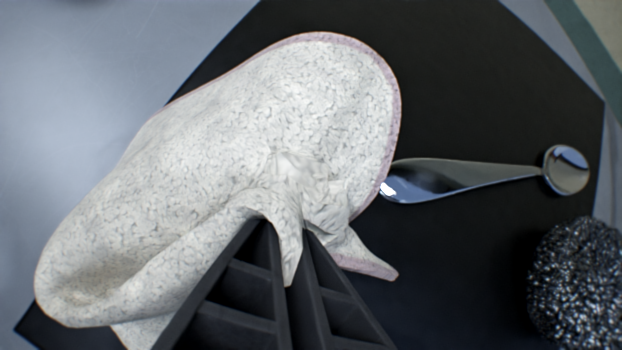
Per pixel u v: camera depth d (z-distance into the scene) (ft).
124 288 0.231
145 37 0.668
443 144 0.623
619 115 1.770
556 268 0.491
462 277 0.562
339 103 0.278
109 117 0.618
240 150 0.254
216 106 0.298
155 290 0.230
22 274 0.502
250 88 0.290
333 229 0.264
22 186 0.530
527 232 0.620
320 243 0.250
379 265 0.325
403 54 0.659
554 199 0.662
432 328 0.525
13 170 0.527
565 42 1.325
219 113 0.283
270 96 0.267
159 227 0.257
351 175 0.289
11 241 0.505
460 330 0.535
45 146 0.559
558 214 0.655
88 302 0.262
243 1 0.763
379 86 0.296
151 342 0.412
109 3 0.649
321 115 0.272
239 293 0.185
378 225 0.553
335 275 0.223
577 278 0.493
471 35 0.727
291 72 0.281
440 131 0.629
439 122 0.634
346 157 0.281
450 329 0.531
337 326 0.206
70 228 0.252
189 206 0.261
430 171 0.566
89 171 0.587
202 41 0.712
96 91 0.615
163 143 0.294
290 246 0.220
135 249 0.260
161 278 0.230
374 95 0.291
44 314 0.398
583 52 1.698
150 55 0.667
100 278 0.275
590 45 1.638
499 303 0.565
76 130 0.589
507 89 0.709
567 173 0.681
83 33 0.619
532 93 0.731
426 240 0.565
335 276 0.223
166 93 0.667
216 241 0.235
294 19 0.624
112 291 0.293
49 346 0.388
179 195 0.260
